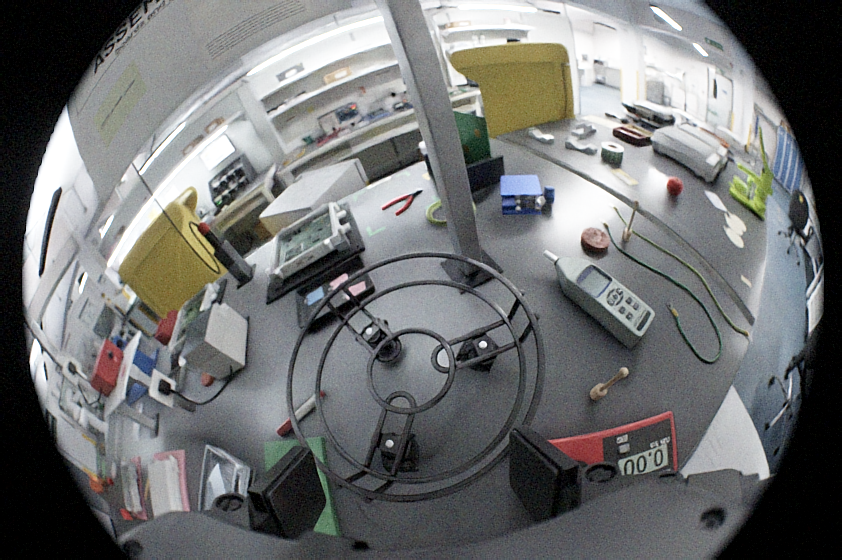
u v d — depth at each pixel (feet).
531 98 3.540
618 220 1.581
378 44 5.535
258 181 6.416
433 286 1.682
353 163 3.890
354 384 1.373
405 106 6.660
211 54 0.378
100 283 4.812
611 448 0.680
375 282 1.860
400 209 2.359
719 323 0.789
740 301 0.745
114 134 0.270
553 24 6.303
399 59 0.718
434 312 1.548
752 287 0.696
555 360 1.143
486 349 1.059
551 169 2.252
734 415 0.454
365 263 2.035
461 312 1.495
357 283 1.890
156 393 1.112
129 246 5.750
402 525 0.803
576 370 1.071
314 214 2.593
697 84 6.461
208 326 1.435
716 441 0.463
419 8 0.511
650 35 5.651
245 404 1.446
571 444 0.765
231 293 2.485
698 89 6.789
